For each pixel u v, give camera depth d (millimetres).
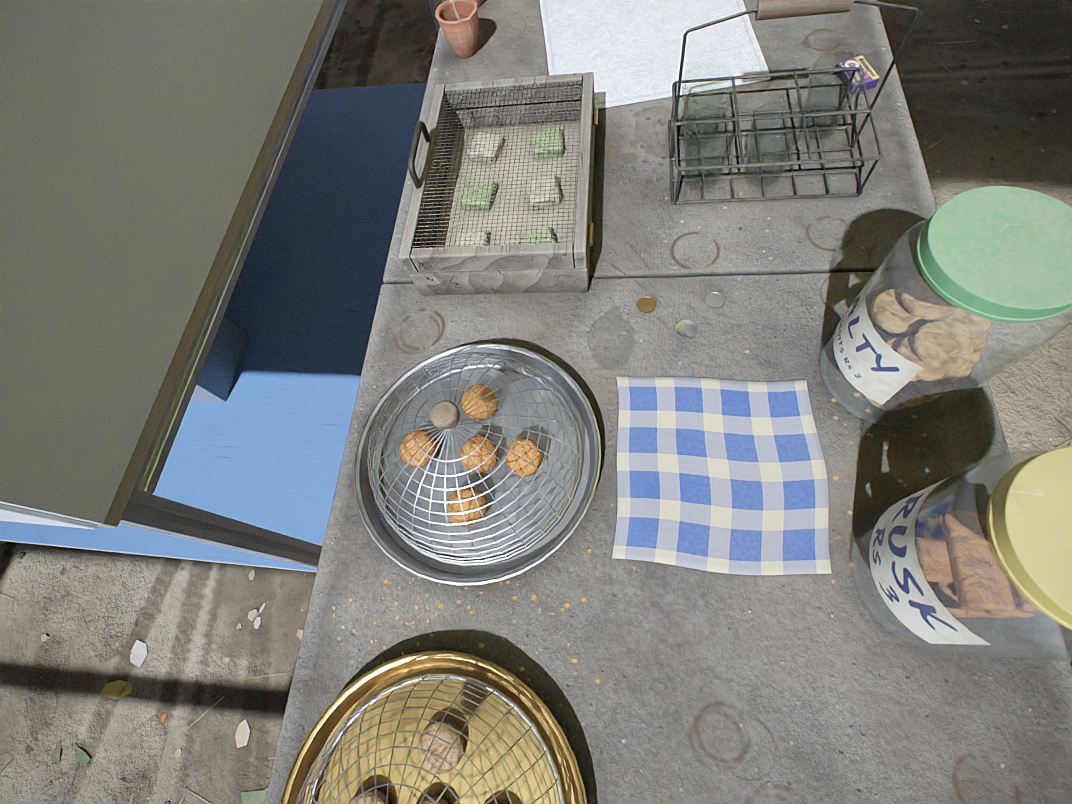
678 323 616
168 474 1353
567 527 527
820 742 441
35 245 513
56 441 540
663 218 682
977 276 372
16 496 506
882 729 439
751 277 630
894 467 521
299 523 1252
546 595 517
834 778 431
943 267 378
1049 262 369
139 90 613
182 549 1266
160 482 1347
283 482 1301
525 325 645
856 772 430
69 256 545
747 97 748
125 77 596
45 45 515
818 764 436
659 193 699
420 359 645
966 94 1798
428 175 670
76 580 1519
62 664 1427
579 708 475
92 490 579
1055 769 415
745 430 555
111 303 591
